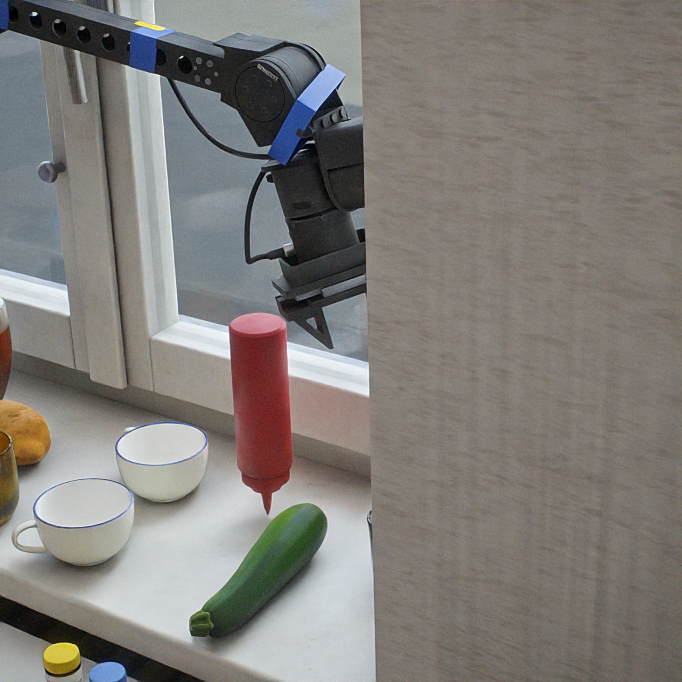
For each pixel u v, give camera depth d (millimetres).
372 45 989
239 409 1433
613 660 1058
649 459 981
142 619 1339
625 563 1022
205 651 1294
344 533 1463
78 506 1469
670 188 904
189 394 1645
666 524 992
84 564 1411
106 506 1469
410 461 1100
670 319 935
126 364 1685
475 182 981
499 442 1047
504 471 1053
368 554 1427
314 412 1547
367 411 1505
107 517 1468
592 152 925
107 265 1625
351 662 1271
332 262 1294
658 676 1041
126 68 1530
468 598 1116
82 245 1636
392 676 1192
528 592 1080
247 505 1519
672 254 919
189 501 1530
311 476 1570
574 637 1071
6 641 1408
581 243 952
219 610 1291
